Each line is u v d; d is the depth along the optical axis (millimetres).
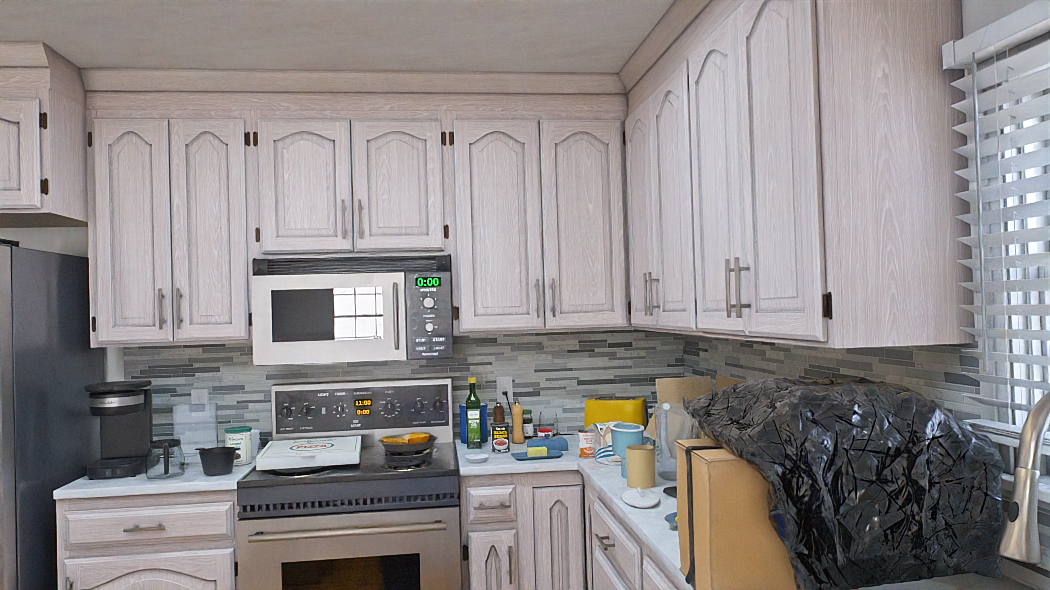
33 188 2623
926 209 1633
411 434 3219
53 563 2721
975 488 1400
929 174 1636
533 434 3345
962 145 1647
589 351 3489
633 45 2842
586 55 2940
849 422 1410
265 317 2934
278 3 2361
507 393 3422
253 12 2426
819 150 1633
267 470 2817
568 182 3155
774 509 1369
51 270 2765
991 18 1571
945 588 1528
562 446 3043
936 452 1425
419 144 3088
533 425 3449
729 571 1441
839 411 1415
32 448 2601
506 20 2557
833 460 1399
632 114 3051
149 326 2939
